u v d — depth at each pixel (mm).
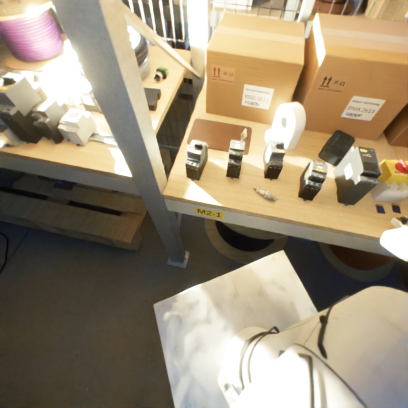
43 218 1241
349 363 155
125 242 1186
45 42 847
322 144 775
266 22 768
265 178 689
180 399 430
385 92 649
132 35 859
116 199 1318
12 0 807
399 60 588
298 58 642
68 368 1008
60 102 642
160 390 975
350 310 192
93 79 369
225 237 1282
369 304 189
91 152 648
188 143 756
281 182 683
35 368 1005
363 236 606
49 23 838
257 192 661
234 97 765
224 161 723
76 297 1165
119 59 334
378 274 1245
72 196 1321
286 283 550
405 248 491
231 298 529
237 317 508
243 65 671
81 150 651
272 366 188
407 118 710
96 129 696
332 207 640
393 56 599
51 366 1010
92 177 658
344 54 598
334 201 651
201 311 512
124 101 393
